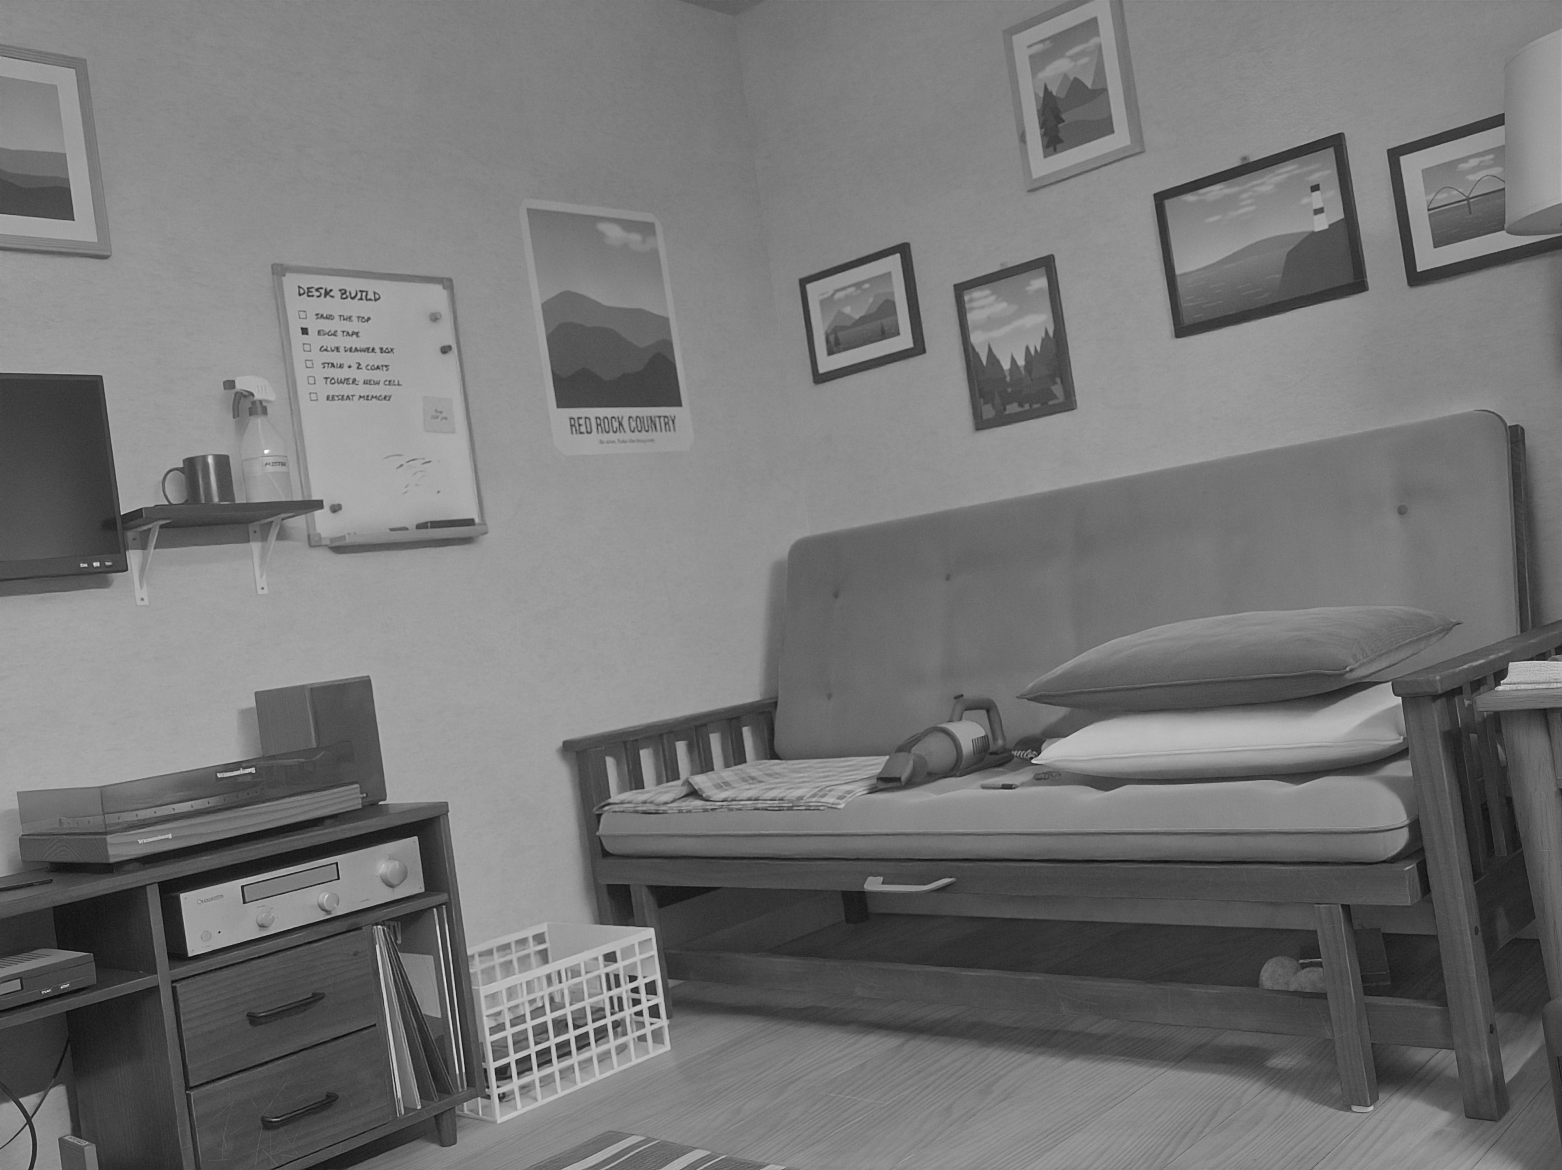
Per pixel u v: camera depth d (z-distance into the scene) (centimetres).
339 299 301.8
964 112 356.8
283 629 285.0
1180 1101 225.7
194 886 231.8
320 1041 234.5
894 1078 255.6
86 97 267.1
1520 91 222.7
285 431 290.4
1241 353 315.1
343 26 311.5
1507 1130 198.2
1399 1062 228.9
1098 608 305.0
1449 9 282.2
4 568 241.2
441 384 317.6
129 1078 227.9
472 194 331.0
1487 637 251.5
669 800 302.6
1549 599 278.5
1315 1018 218.2
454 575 315.2
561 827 327.8
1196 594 290.5
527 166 343.7
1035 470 351.3
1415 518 265.2
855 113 378.7
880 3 370.8
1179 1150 207.2
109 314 267.6
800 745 353.2
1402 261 291.6
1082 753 244.6
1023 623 316.7
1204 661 230.7
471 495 319.8
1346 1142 201.8
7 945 242.5
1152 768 238.2
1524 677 200.2
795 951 361.5
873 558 350.8
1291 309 306.6
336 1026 236.7
